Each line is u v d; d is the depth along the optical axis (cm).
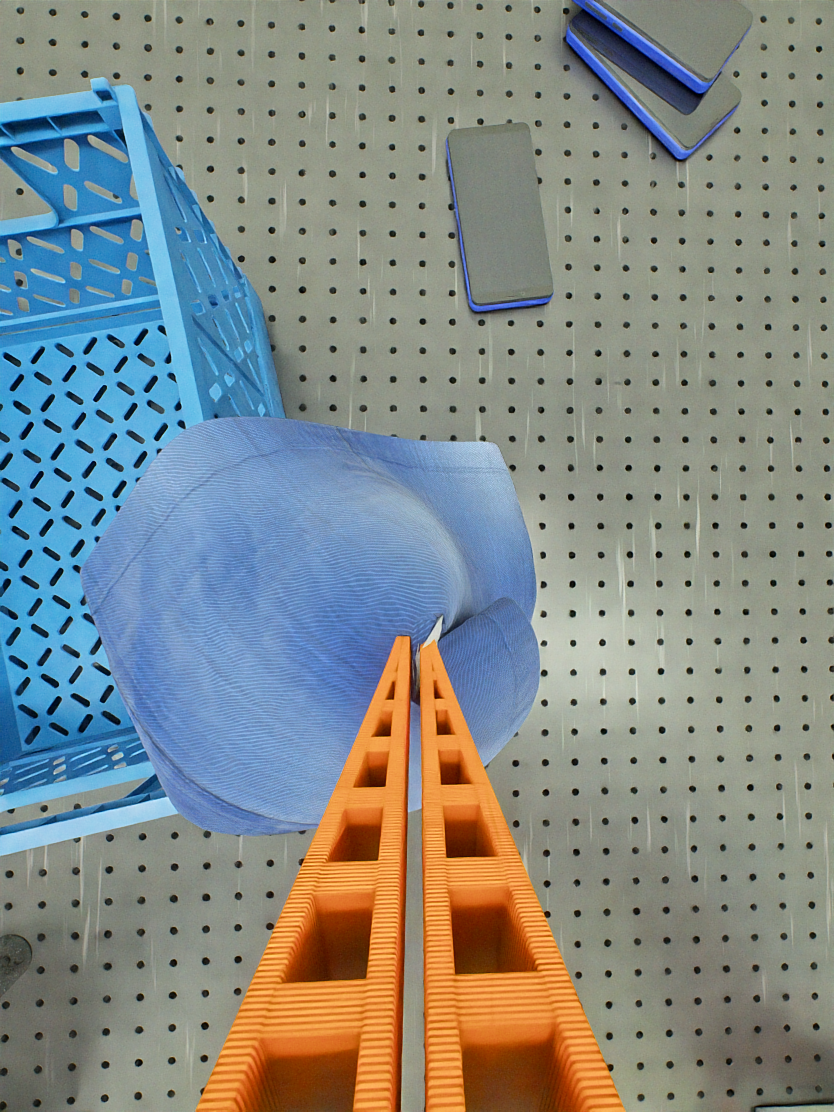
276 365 28.4
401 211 29.0
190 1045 27.2
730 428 29.6
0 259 27.8
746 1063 28.6
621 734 28.8
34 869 27.0
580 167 29.6
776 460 29.7
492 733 12.3
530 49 29.6
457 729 6.2
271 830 14.7
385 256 28.8
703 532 29.3
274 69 28.8
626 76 28.7
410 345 28.8
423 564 11.2
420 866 28.0
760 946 28.9
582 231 29.5
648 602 29.1
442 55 29.3
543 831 28.4
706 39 27.8
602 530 29.0
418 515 14.3
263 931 27.5
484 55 29.5
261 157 28.6
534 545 28.8
